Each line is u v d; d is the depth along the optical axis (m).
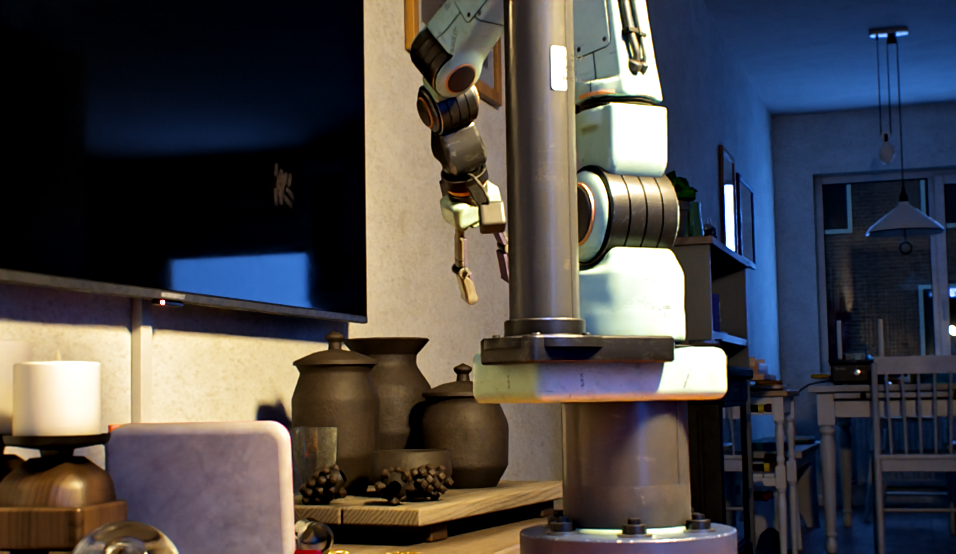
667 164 5.415
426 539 1.696
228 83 1.869
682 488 1.063
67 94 1.514
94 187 1.556
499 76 3.219
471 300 1.409
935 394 6.047
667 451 1.054
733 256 4.604
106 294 1.587
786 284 9.197
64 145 1.505
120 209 1.605
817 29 7.074
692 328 4.176
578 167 4.013
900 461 6.099
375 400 1.934
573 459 1.069
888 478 8.820
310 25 2.129
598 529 1.049
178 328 1.839
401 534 1.711
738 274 4.995
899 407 6.319
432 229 2.802
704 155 6.345
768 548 6.611
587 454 1.058
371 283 2.483
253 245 1.918
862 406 6.371
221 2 1.859
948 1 6.605
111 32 1.602
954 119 8.938
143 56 1.666
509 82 1.021
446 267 2.874
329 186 2.172
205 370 1.902
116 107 1.606
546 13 1.012
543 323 0.989
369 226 2.485
